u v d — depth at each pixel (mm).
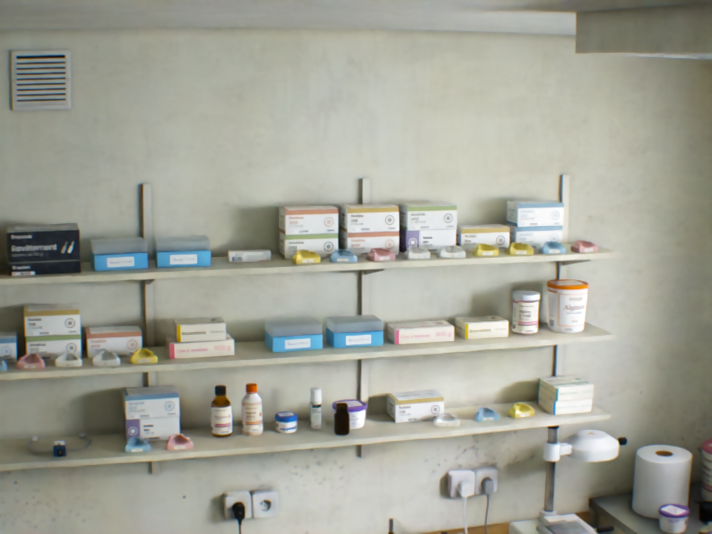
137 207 3276
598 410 3618
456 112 3509
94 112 3194
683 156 3769
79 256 3058
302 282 3457
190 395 3414
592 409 3630
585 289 3547
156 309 3341
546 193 3642
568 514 3865
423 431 3412
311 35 3339
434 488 3702
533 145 3602
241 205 3364
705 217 3834
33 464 3071
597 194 3696
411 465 3663
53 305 3208
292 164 3388
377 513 3658
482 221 3594
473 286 3621
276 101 3342
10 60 3100
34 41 3110
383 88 3429
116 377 3339
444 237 3439
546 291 3700
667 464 3639
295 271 3199
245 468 3502
